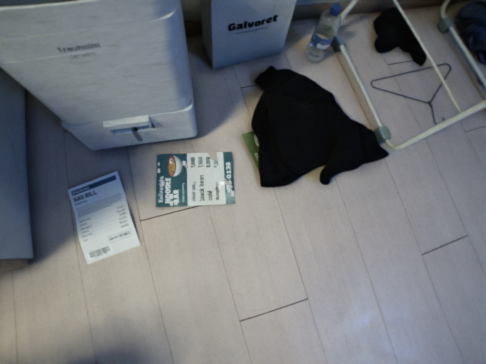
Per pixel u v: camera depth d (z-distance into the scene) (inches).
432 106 34.20
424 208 30.11
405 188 30.65
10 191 23.86
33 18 11.81
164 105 21.77
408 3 38.45
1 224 21.71
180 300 25.59
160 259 26.58
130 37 14.25
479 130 34.00
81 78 16.62
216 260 26.96
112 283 25.52
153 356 23.88
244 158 30.25
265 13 27.27
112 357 23.54
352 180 30.44
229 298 25.99
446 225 29.70
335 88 33.86
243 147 30.61
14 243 22.68
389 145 30.41
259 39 30.79
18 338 23.32
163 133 26.64
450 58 37.38
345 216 29.18
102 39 13.95
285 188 29.61
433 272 28.00
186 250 27.03
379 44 35.36
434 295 27.27
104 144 26.61
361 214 29.37
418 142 32.60
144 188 28.50
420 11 39.82
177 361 23.92
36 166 28.24
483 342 26.19
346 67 35.02
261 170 28.97
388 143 30.51
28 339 23.36
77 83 17.00
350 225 28.93
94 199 27.60
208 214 28.23
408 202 30.18
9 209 23.14
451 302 27.16
